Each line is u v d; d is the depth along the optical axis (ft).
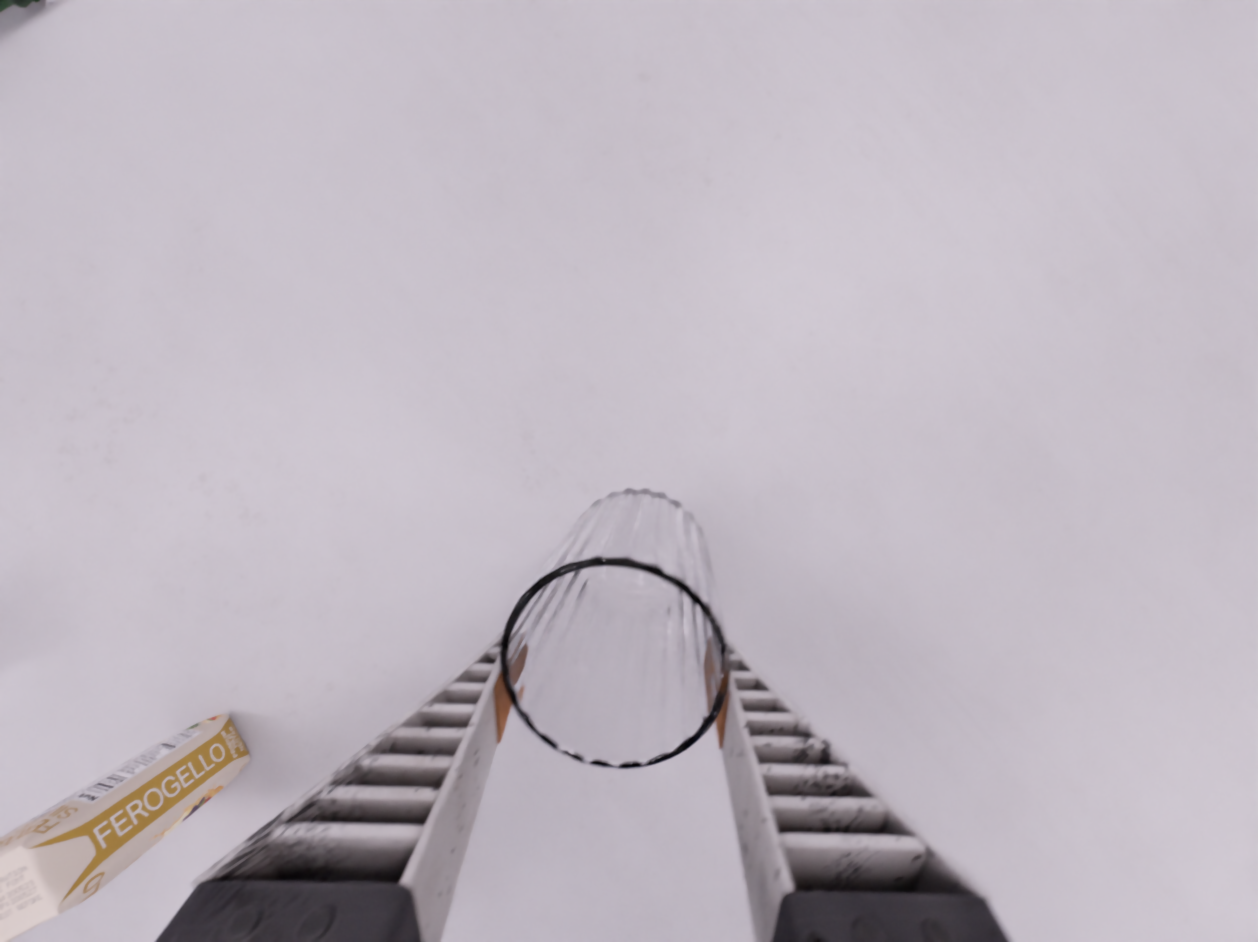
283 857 0.305
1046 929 1.056
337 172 1.014
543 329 1.030
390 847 0.302
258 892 0.267
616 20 1.058
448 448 1.011
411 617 0.997
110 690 0.961
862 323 1.070
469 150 1.031
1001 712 1.064
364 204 1.015
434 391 1.013
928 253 1.084
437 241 1.022
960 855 1.049
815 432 1.057
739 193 1.063
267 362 0.995
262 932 0.251
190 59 1.004
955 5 1.104
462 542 1.008
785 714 0.411
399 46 1.029
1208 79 1.134
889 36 1.093
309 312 1.003
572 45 1.050
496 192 1.032
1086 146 1.112
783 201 1.068
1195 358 1.113
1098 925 1.063
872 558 1.057
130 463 0.975
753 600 1.039
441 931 0.324
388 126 1.023
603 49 1.054
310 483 0.993
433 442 1.010
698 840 1.018
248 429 0.989
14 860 0.637
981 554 1.071
